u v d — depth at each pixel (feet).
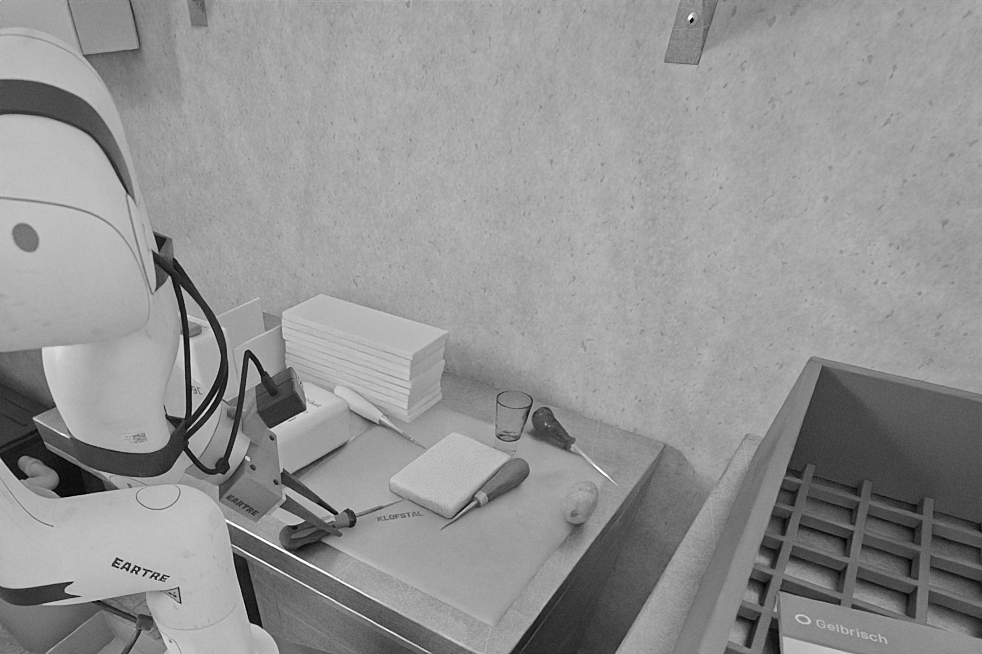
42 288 0.858
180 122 3.183
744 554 1.129
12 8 2.893
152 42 2.982
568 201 2.350
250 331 3.238
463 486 2.334
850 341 2.110
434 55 2.306
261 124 2.915
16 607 4.831
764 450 1.628
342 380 2.845
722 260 2.180
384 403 2.778
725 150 1.988
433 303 2.977
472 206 2.575
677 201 2.148
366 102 2.562
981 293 1.849
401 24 2.305
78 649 5.207
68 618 5.162
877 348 2.079
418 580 2.081
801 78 1.788
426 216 2.721
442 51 2.282
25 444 5.759
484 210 2.557
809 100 1.806
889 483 1.758
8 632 5.240
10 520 1.243
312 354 2.859
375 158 2.691
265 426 1.776
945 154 1.717
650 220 2.232
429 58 2.322
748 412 2.447
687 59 1.901
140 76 3.149
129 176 0.983
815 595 1.484
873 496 1.793
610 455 2.602
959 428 1.586
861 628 1.374
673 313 2.381
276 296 3.558
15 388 6.707
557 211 2.395
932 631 1.368
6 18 2.954
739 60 1.839
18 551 1.273
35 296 0.864
